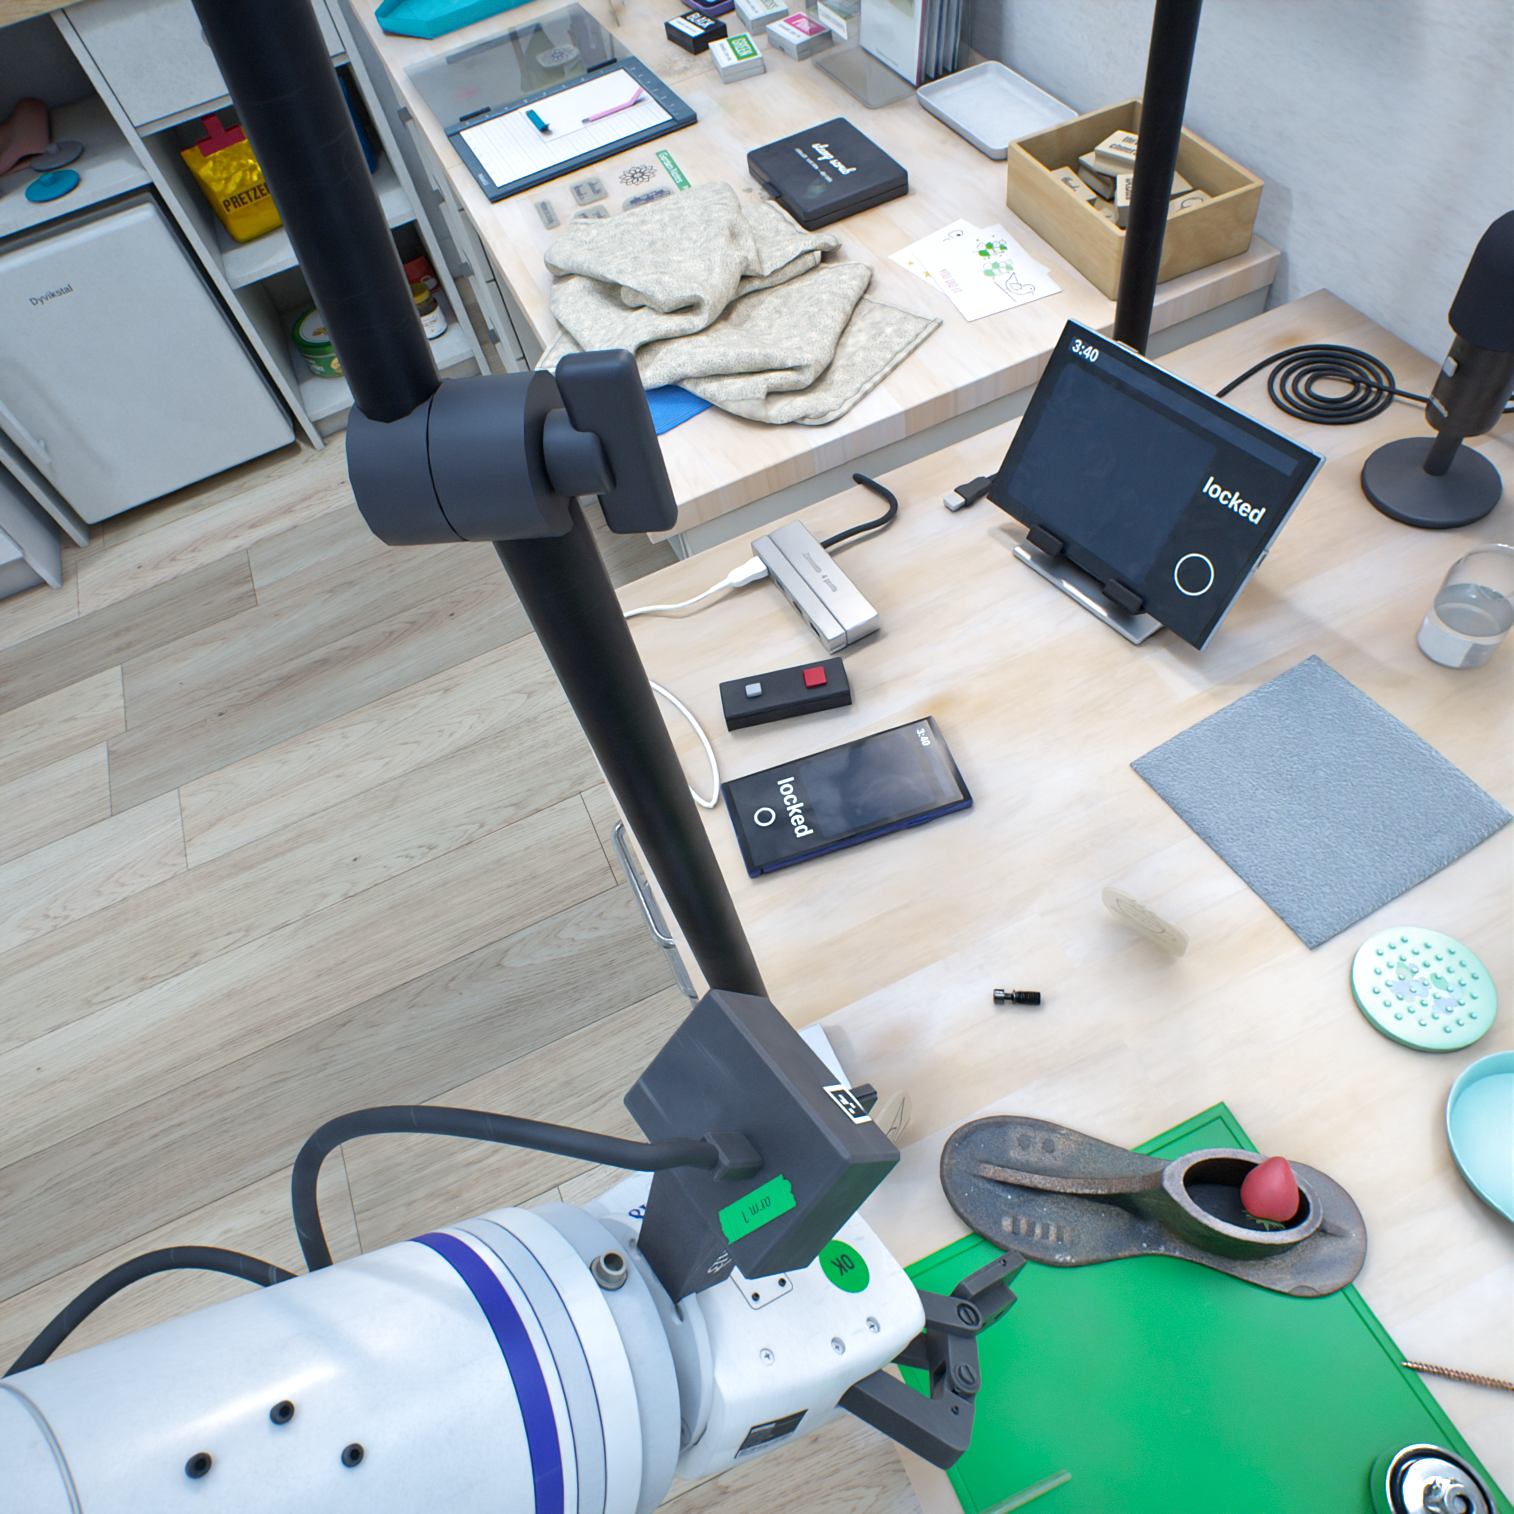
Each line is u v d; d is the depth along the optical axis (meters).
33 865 1.743
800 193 1.044
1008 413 0.928
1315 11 0.796
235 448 2.179
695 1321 0.320
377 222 0.193
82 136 1.912
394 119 2.280
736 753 0.717
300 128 0.177
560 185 1.178
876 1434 1.119
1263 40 0.849
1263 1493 0.453
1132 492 0.693
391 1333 0.263
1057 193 0.923
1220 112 0.922
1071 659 0.717
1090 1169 0.532
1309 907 0.593
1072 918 0.614
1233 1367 0.479
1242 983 0.578
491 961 1.510
